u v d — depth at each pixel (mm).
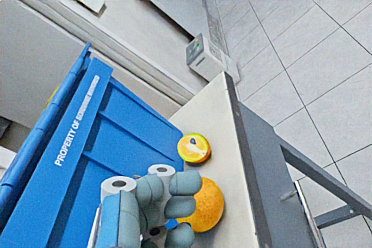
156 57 1913
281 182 449
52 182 271
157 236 237
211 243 340
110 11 1845
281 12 2191
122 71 1752
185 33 2645
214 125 473
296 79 1656
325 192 1159
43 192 259
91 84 402
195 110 561
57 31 1558
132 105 465
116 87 452
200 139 437
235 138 408
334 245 1029
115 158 365
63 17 1531
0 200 223
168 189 222
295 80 1658
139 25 2031
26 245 224
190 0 2983
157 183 211
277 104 1679
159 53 1984
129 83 1820
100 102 393
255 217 312
